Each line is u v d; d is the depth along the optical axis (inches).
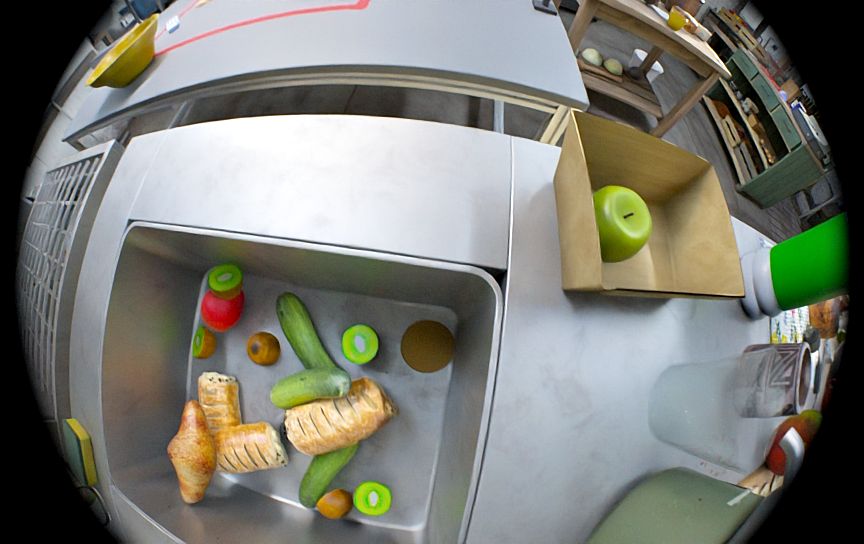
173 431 12.10
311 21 16.71
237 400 14.23
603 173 9.49
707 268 7.93
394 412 12.97
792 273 5.90
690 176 8.45
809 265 4.78
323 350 14.94
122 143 49.89
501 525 7.06
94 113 15.10
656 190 9.68
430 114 53.34
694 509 4.06
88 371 6.90
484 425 8.08
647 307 9.26
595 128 7.75
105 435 6.29
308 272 12.99
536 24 17.69
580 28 34.37
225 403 13.21
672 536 3.75
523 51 16.13
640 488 6.68
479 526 7.05
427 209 9.77
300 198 9.70
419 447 14.63
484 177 10.22
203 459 9.28
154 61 16.76
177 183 9.75
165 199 9.52
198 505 8.69
